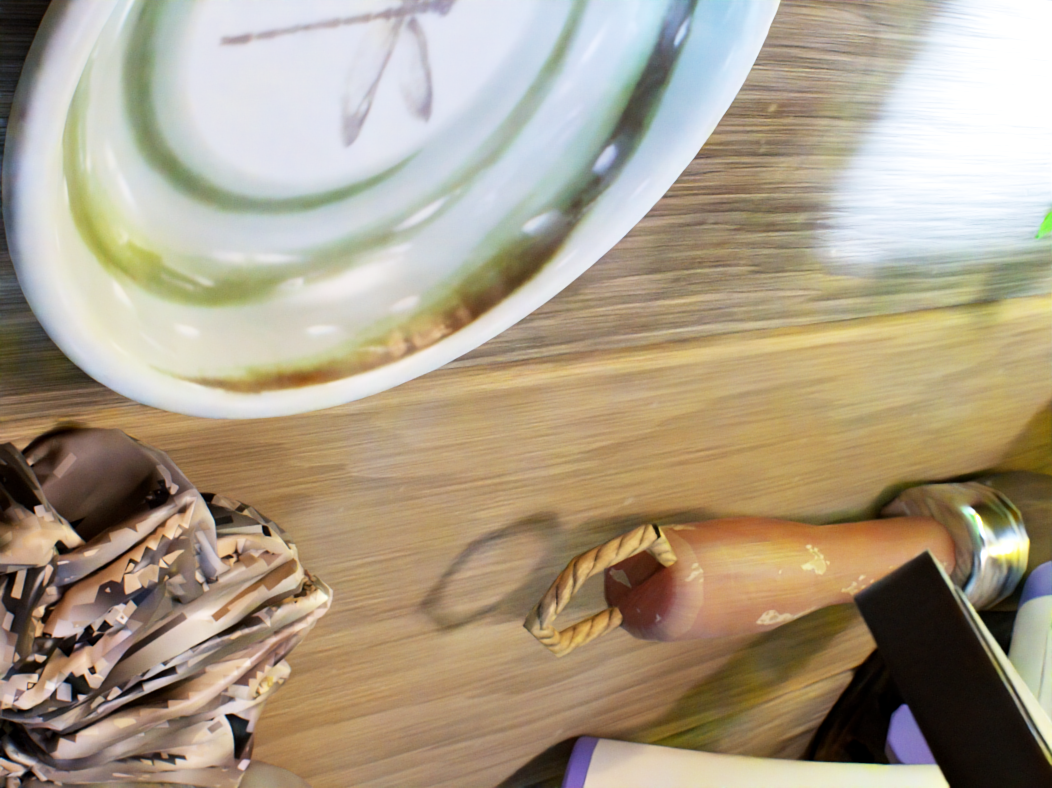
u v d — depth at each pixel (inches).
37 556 7.90
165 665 9.40
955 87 12.06
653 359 12.20
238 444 9.84
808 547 14.16
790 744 21.26
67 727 9.18
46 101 5.99
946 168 12.84
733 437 13.87
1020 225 14.41
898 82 11.53
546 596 12.11
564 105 8.70
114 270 7.28
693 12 8.43
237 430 9.75
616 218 8.86
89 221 7.04
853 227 12.58
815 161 11.58
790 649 18.62
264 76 7.44
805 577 13.95
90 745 9.35
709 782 15.87
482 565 12.77
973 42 11.77
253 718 10.70
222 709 10.33
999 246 14.44
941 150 12.59
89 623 8.40
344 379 8.37
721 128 10.61
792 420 14.35
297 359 8.24
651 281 11.37
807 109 11.06
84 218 6.98
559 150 8.80
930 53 11.52
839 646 19.65
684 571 12.78
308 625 10.33
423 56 7.99
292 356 8.23
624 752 16.16
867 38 10.91
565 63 8.56
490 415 11.34
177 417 9.38
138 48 6.81
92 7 5.83
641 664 16.19
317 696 12.64
